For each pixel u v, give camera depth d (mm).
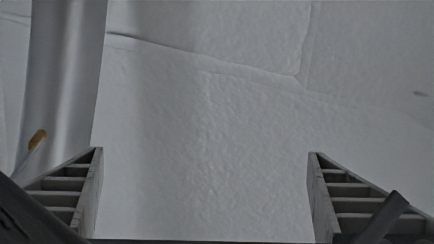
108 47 483
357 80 452
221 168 507
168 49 474
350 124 469
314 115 472
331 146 479
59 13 381
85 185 284
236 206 519
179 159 511
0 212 126
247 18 452
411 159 471
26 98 402
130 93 495
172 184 523
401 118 459
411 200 485
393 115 459
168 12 461
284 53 457
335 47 445
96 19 394
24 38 494
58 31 384
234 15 452
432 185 476
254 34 456
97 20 395
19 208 130
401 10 426
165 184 524
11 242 124
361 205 279
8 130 534
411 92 448
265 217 518
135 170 524
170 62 478
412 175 476
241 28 456
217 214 526
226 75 474
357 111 464
